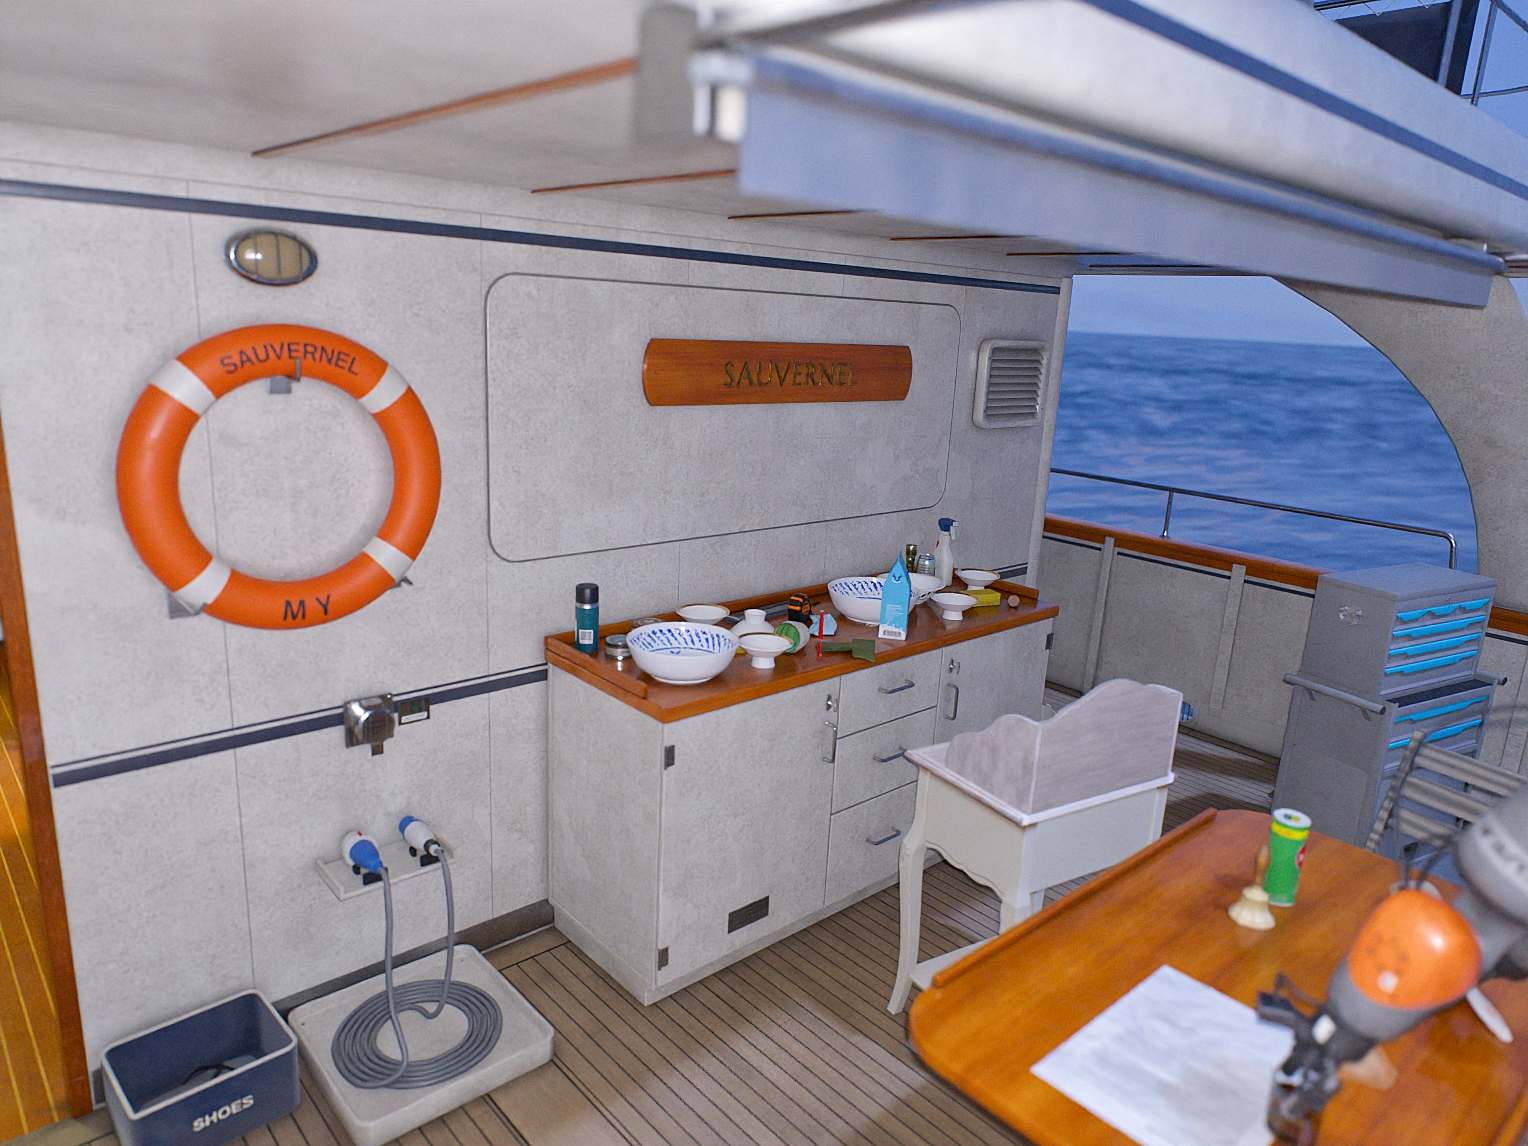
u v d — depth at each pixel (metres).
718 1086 2.507
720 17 0.882
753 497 3.275
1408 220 2.062
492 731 2.823
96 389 2.037
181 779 2.306
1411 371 3.845
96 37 1.159
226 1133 2.254
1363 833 3.335
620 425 2.877
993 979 1.774
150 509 2.052
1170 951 1.881
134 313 2.052
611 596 2.993
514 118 1.532
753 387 3.152
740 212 2.777
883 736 3.095
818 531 3.520
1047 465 4.345
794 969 2.971
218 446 2.207
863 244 3.339
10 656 2.033
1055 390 4.264
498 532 2.695
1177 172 1.355
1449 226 2.153
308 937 2.593
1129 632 5.139
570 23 0.999
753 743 2.719
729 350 3.058
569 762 2.873
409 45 1.120
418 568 2.574
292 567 2.367
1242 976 1.819
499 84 1.297
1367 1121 1.494
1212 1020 1.696
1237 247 1.539
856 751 3.023
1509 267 3.195
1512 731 3.973
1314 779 3.472
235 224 2.136
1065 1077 1.549
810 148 0.944
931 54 1.018
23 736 2.078
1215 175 1.554
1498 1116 1.517
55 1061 2.475
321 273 2.269
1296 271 1.694
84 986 2.264
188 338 2.124
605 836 2.777
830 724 2.887
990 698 3.448
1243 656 4.726
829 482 3.494
